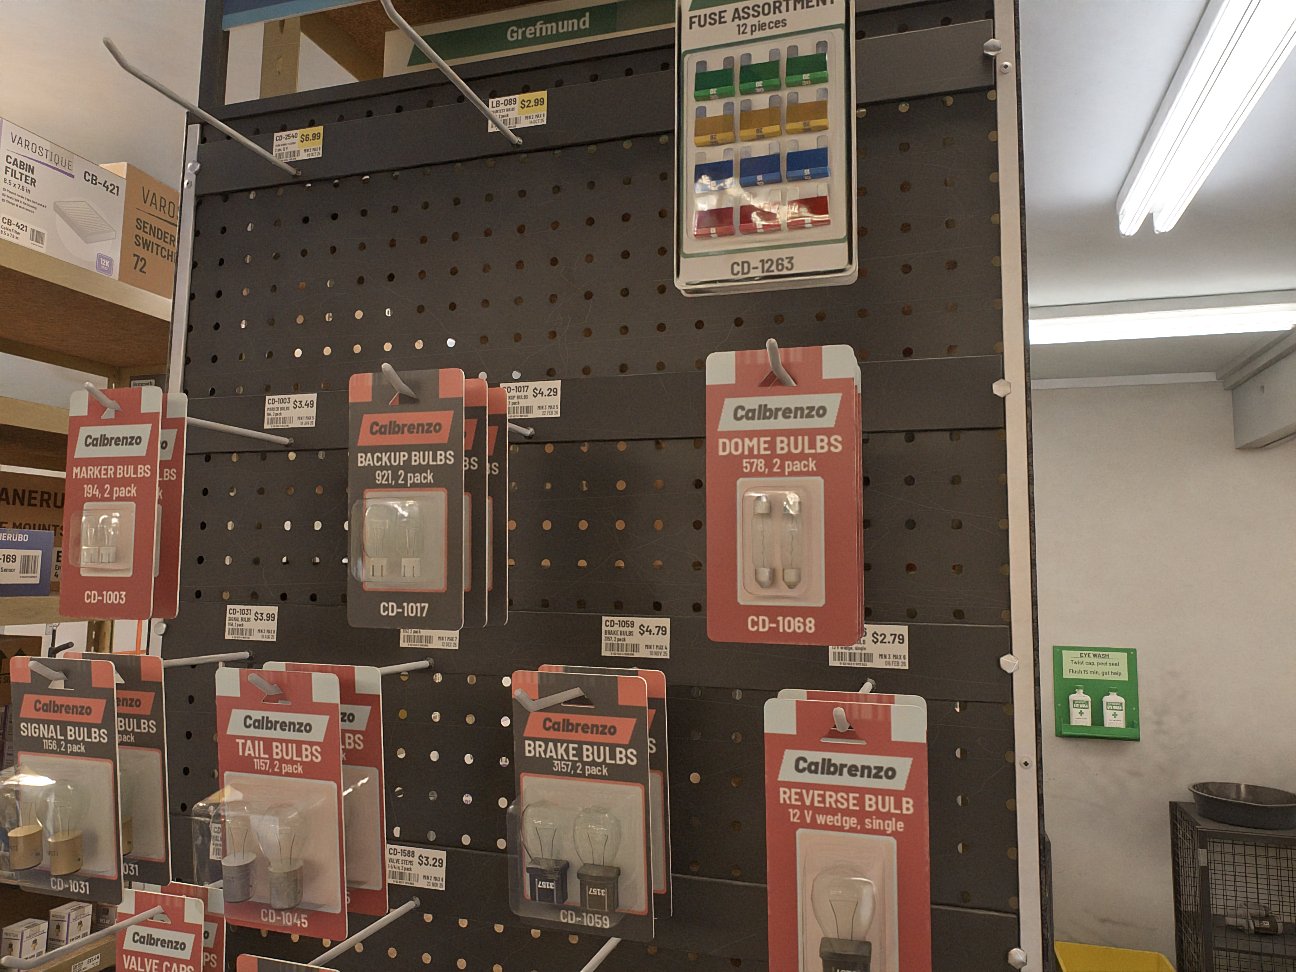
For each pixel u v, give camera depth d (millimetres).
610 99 605
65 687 547
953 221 603
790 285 420
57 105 1831
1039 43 1569
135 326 1986
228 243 696
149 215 1891
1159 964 3784
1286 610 3827
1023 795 486
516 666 581
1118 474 4077
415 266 643
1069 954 3880
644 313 586
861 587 419
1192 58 1542
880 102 551
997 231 525
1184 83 1606
